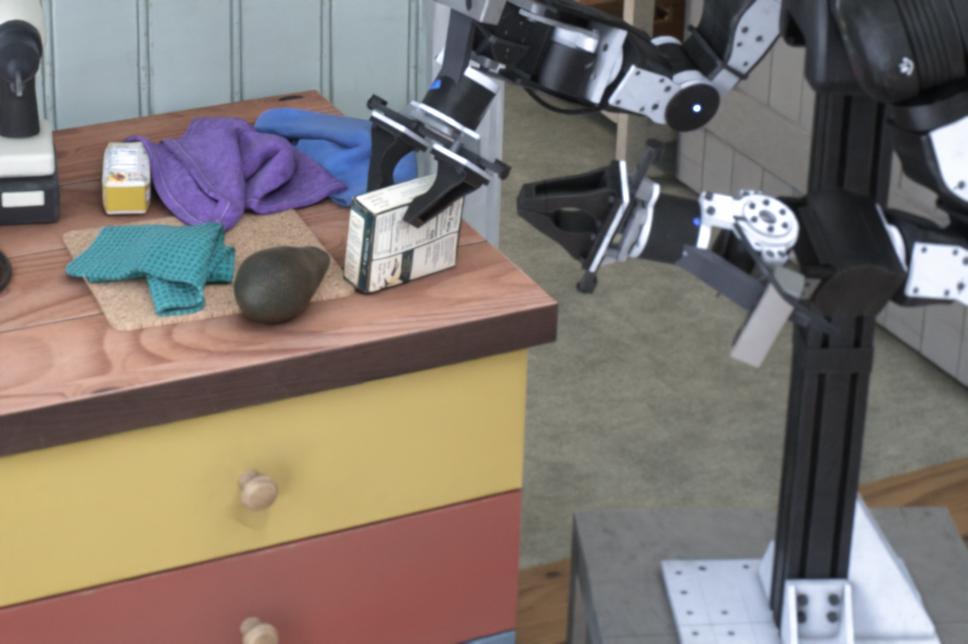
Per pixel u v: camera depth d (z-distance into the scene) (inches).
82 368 78.41
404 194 83.31
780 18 83.10
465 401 83.30
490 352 82.48
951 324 143.95
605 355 148.42
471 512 85.09
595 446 137.88
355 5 102.51
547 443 138.23
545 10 84.81
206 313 81.82
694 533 95.87
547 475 134.84
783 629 87.65
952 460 136.06
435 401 82.77
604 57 85.34
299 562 82.77
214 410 78.72
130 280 84.23
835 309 74.20
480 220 108.16
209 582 81.52
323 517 82.53
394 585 84.81
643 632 89.36
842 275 73.00
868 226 74.74
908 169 75.86
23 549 78.07
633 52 85.20
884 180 81.45
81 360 78.93
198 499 80.18
